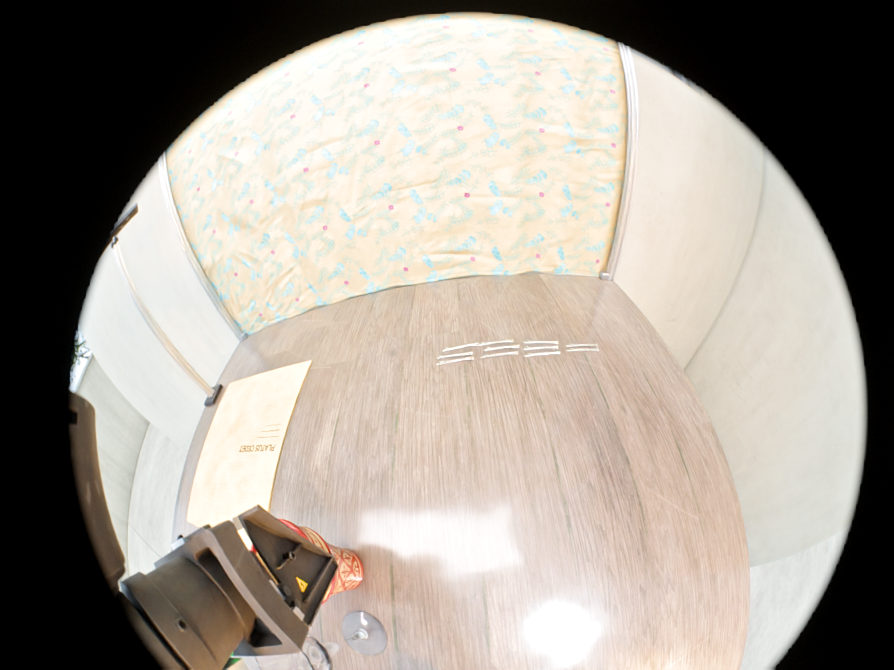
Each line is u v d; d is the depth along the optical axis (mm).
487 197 381
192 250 254
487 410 333
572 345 388
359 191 337
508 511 260
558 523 246
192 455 331
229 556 59
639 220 512
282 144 170
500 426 319
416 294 517
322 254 435
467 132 254
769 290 405
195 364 687
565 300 466
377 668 160
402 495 279
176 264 303
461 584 219
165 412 846
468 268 533
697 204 382
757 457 652
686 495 234
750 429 712
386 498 277
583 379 349
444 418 332
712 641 100
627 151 229
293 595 90
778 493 459
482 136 261
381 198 362
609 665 139
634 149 213
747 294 566
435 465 297
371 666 161
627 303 460
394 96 157
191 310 483
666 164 300
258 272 419
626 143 216
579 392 337
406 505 272
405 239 447
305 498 280
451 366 382
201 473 301
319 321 512
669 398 317
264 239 351
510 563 228
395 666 163
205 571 51
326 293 523
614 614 177
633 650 142
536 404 332
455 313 460
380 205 376
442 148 281
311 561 130
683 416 297
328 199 332
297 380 400
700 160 213
